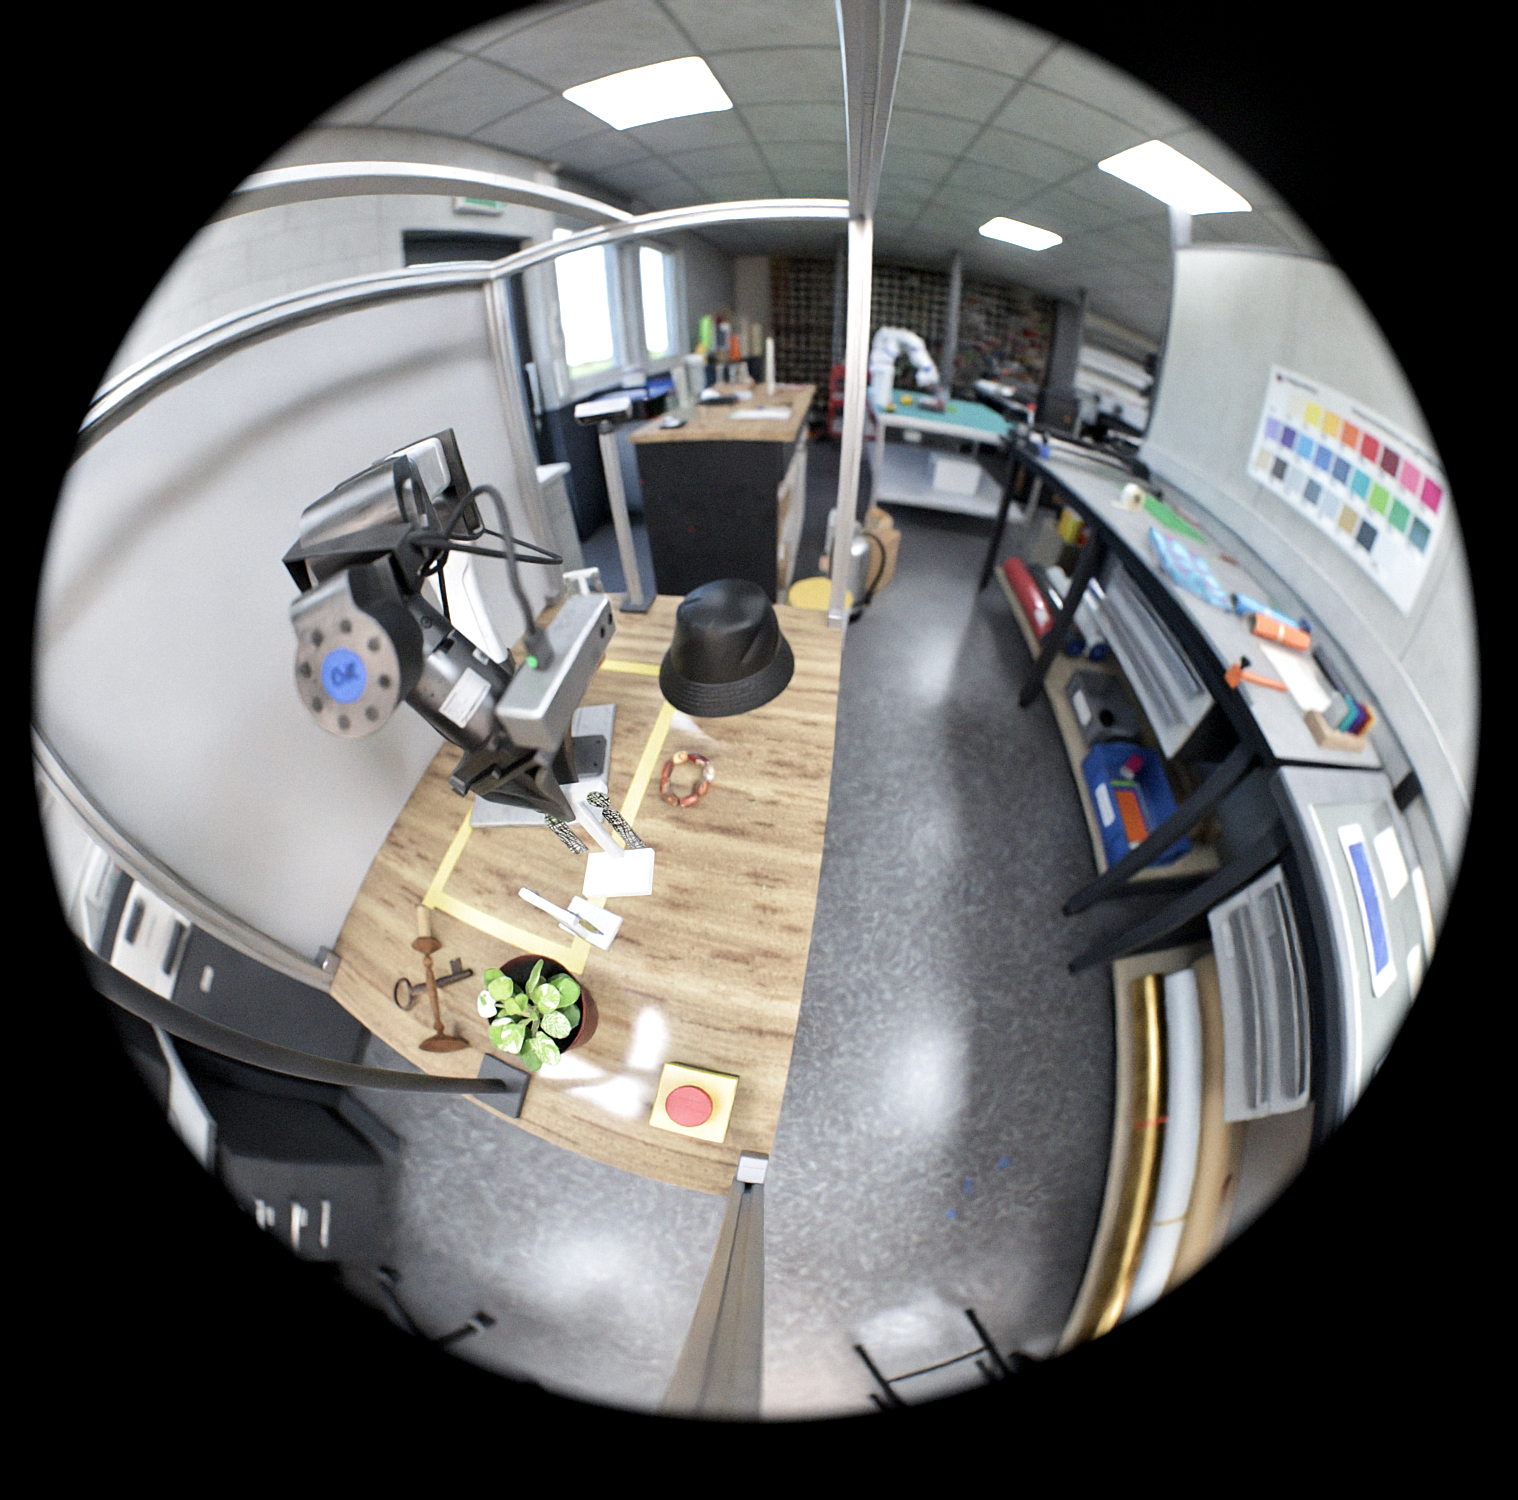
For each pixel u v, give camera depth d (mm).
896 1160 635
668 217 368
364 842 462
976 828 1308
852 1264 409
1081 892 993
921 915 1124
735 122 893
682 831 542
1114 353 3932
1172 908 604
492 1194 485
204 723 210
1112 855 965
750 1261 102
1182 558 779
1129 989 712
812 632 816
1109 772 1192
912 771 1481
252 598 265
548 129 660
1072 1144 540
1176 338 931
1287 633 557
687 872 503
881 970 1022
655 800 574
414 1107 618
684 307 3434
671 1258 431
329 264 449
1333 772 317
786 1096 792
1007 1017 873
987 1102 709
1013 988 930
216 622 218
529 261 411
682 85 521
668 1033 368
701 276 3615
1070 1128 581
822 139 1061
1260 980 284
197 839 185
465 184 141
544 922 448
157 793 136
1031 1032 826
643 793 581
